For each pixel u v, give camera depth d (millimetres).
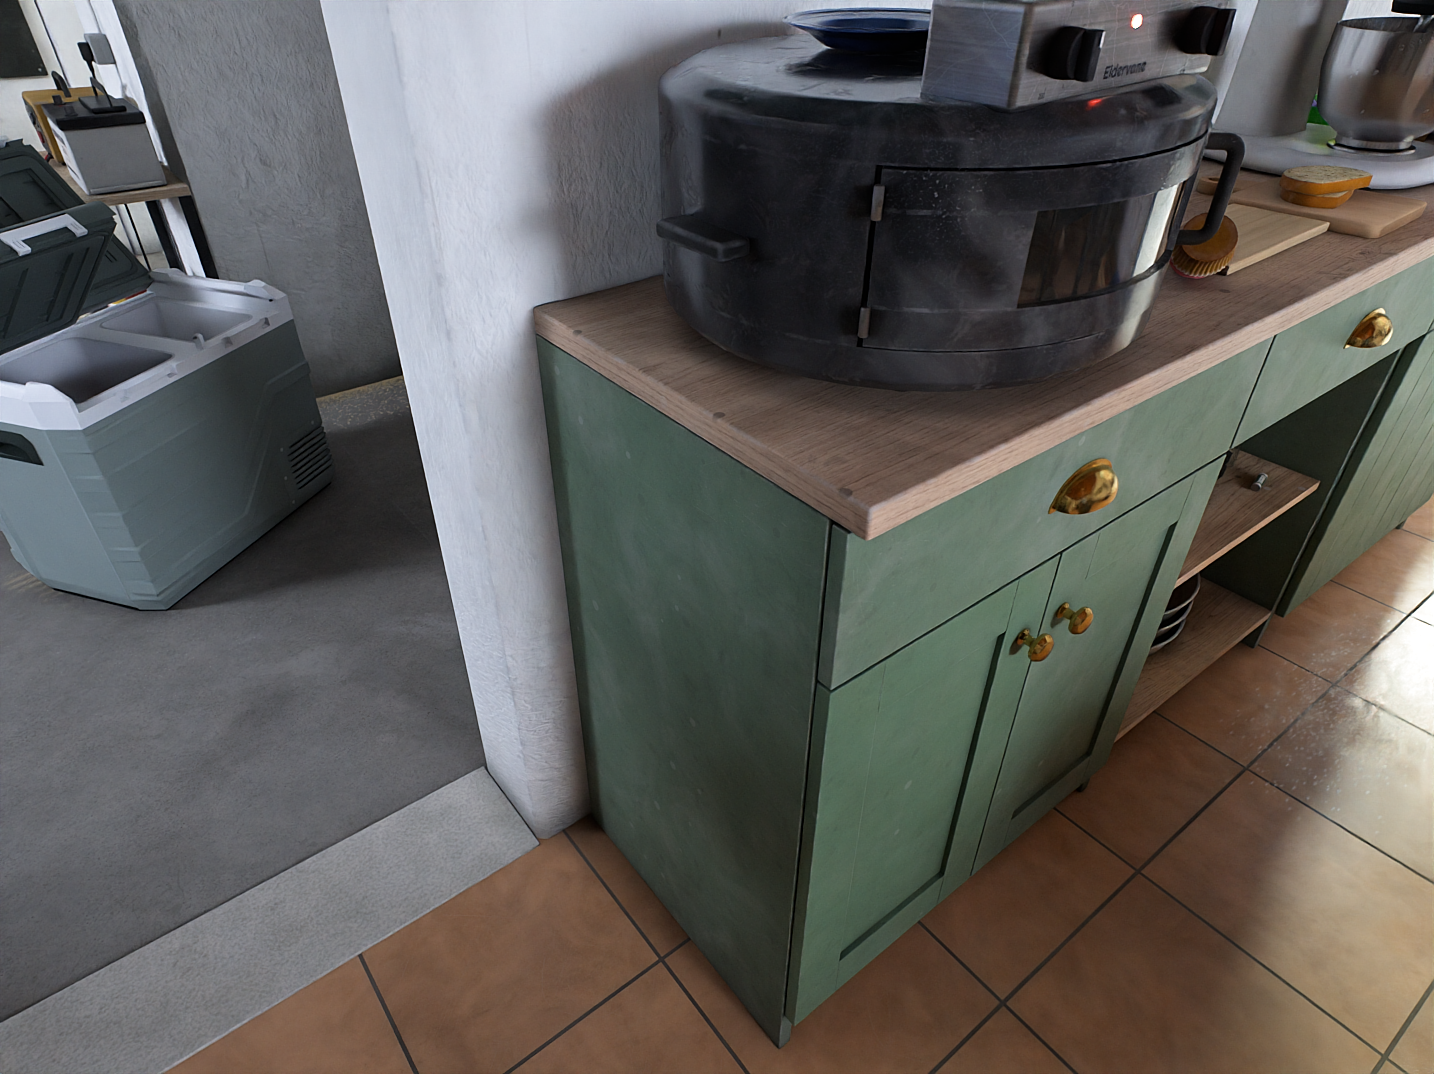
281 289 2491
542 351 984
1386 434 1551
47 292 1758
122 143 2161
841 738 832
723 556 834
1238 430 1101
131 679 1728
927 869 1176
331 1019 1209
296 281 2505
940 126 631
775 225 705
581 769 1403
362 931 1304
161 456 1785
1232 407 1051
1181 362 856
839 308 715
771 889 1015
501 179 887
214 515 1942
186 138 2207
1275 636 1827
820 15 899
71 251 1680
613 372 874
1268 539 1694
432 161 840
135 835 1445
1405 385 1473
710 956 1255
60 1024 1206
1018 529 857
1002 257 673
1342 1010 1224
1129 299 747
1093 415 794
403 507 2211
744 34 981
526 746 1307
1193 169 728
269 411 2034
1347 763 1563
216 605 1906
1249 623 1709
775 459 715
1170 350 870
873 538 705
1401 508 1928
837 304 714
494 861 1396
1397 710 1665
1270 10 1385
